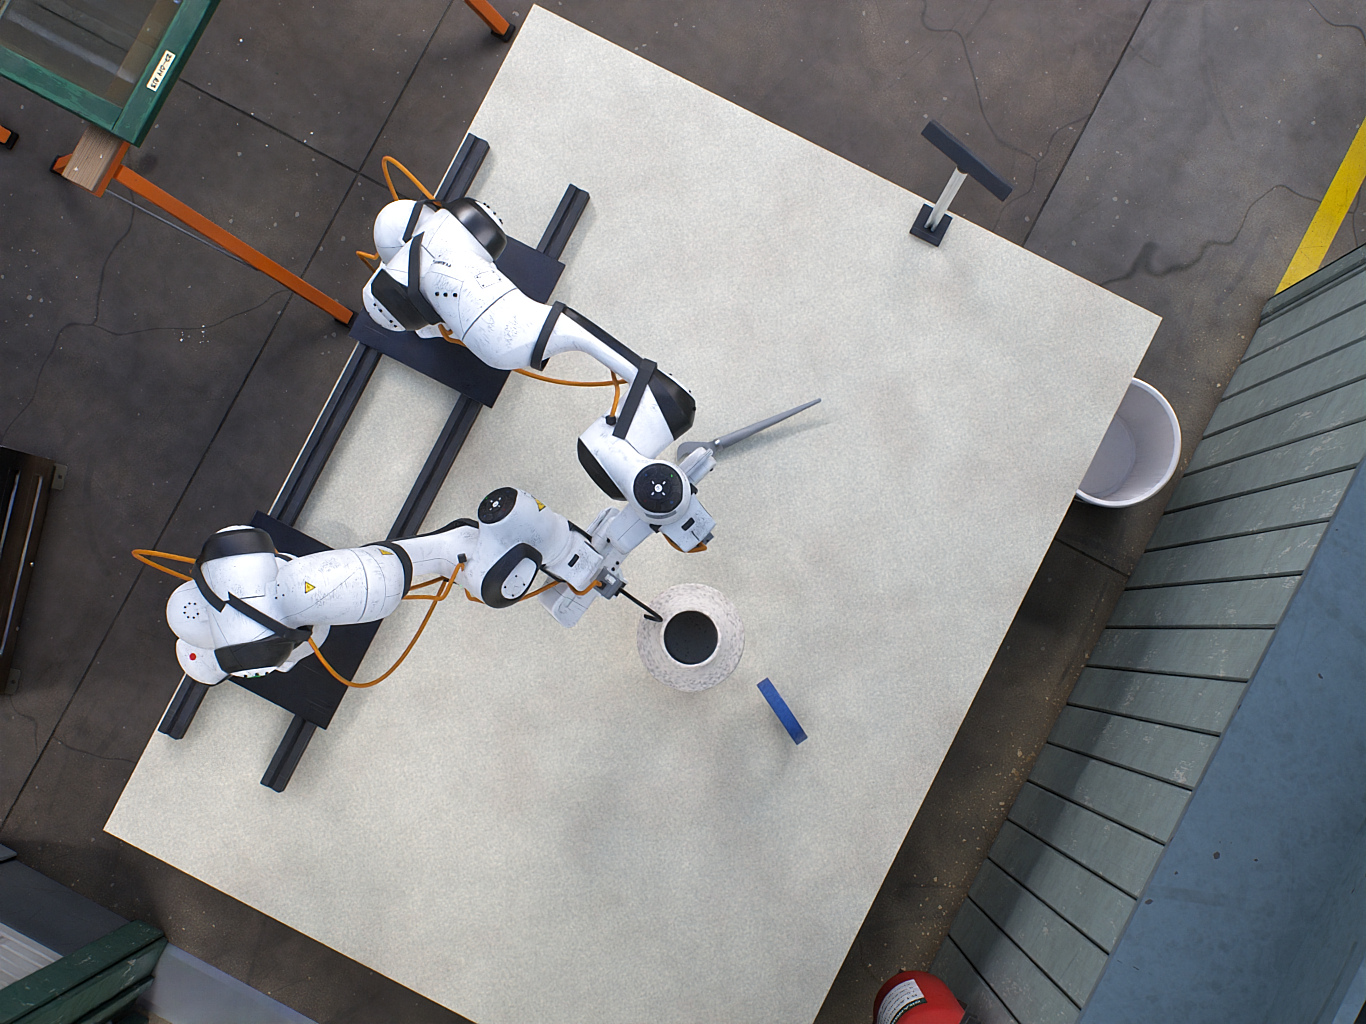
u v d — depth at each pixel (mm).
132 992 4035
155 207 4308
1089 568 4254
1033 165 4311
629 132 3531
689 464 2837
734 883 3445
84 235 4305
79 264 4301
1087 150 4313
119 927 4131
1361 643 648
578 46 3541
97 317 4293
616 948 3438
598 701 3466
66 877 4216
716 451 3478
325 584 2720
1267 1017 638
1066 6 4334
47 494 4238
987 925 3856
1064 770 3901
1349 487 654
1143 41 4328
